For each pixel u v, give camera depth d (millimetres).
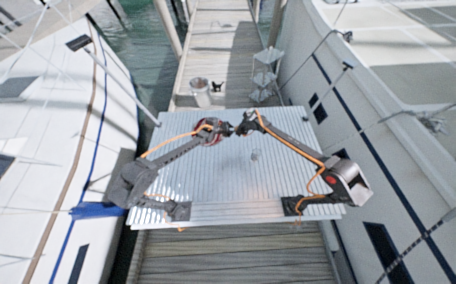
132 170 349
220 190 904
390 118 911
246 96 2347
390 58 1180
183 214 752
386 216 982
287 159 1003
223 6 4449
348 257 1344
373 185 1062
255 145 1067
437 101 922
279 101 2271
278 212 803
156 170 398
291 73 2462
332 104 1444
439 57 1173
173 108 2169
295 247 1308
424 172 760
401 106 861
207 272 1231
